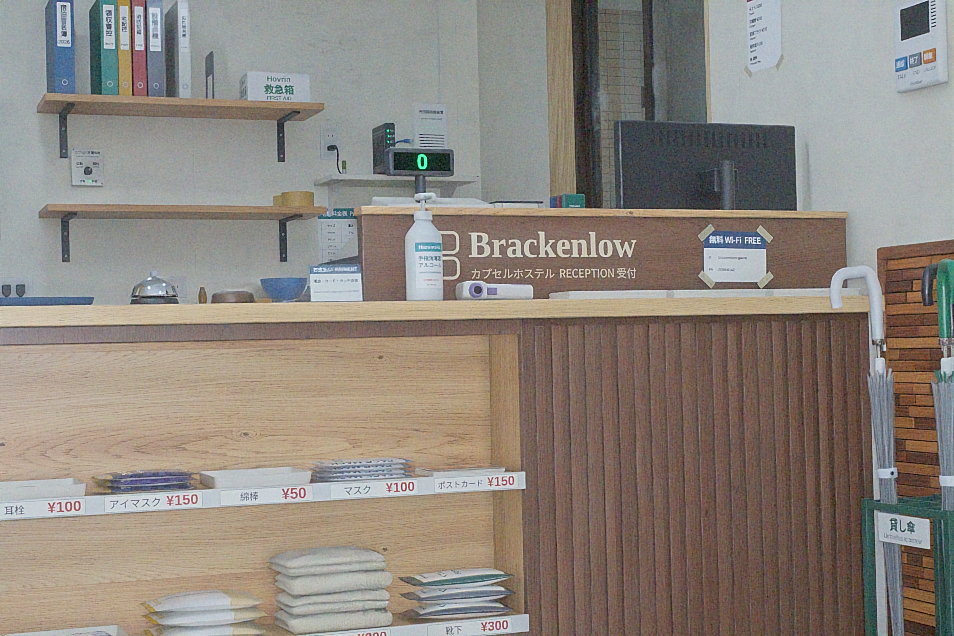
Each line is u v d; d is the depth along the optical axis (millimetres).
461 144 5391
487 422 3112
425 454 3063
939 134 3090
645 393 3053
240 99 5043
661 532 3050
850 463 3213
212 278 5062
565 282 3106
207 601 2758
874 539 3238
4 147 4836
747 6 3752
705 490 3088
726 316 3124
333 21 5235
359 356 3019
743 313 3105
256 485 2784
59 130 4889
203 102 4803
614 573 3010
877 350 2962
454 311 2880
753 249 3263
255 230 5119
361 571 2875
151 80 4755
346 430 3005
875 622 2979
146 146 4996
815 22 3488
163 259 5006
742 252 3253
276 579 2914
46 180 4880
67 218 4805
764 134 3478
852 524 3211
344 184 5162
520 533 2979
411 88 5330
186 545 2887
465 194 5392
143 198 4988
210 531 2904
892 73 3229
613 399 3027
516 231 3070
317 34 5213
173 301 2755
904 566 3206
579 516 2986
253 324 2772
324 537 2984
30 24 4874
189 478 2766
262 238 5126
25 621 2779
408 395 3053
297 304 2771
